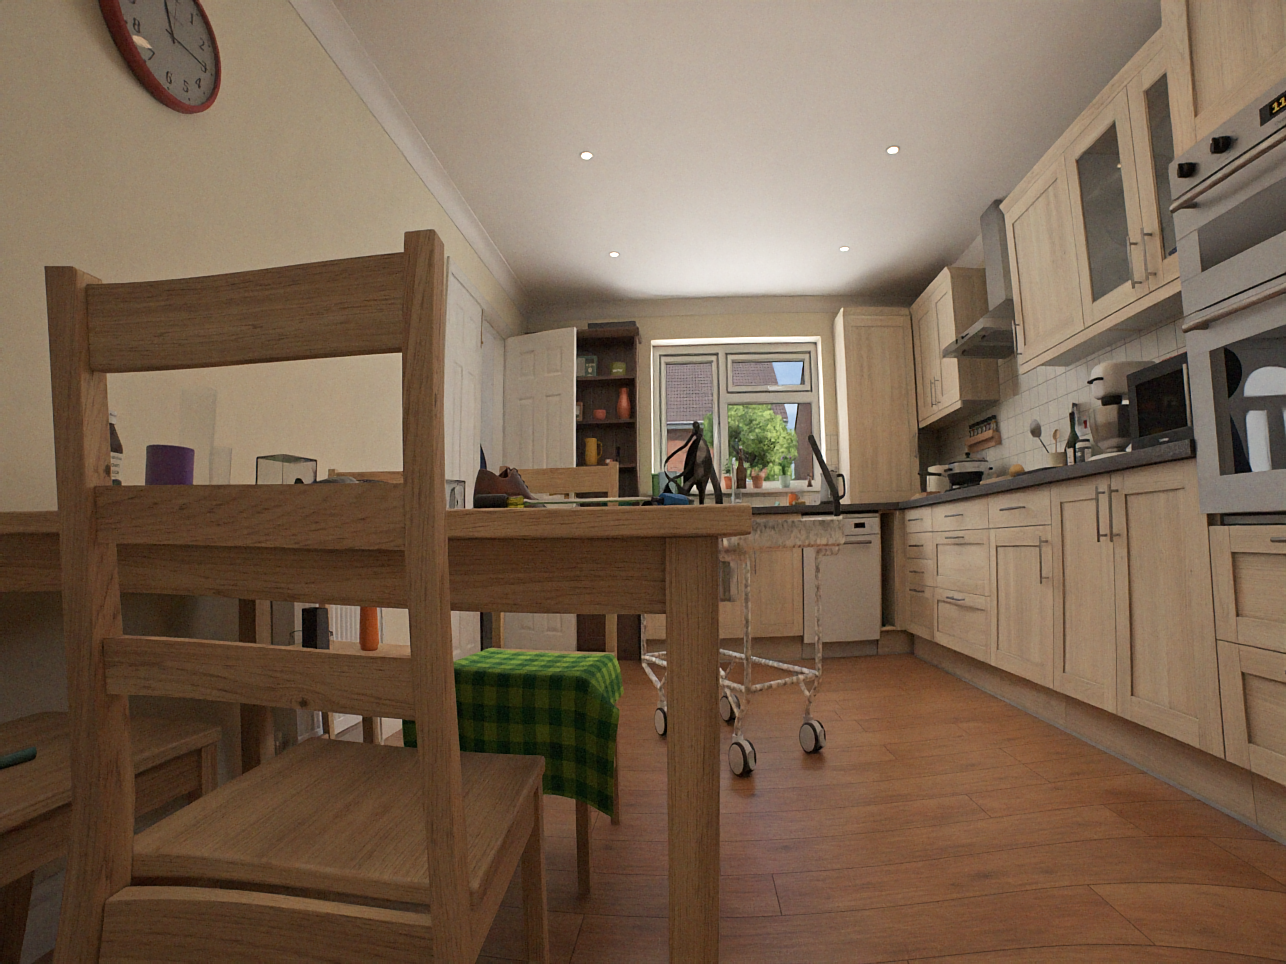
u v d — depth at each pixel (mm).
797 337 5022
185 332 475
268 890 1257
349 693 486
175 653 485
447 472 3378
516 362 4530
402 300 476
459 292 3559
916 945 1100
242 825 574
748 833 1699
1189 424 1656
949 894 1261
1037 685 2461
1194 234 1474
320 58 2001
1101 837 1402
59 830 656
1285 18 1297
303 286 474
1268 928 1082
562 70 2421
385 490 481
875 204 3478
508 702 1426
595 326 4880
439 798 481
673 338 5073
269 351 476
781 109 2685
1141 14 1978
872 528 4260
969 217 3532
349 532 482
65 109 1126
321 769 759
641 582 781
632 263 4340
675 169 3191
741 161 3113
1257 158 1272
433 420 471
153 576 836
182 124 1396
